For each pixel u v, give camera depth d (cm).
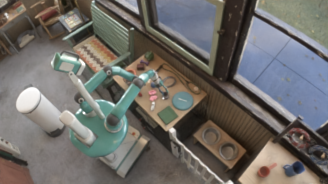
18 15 314.1
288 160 144.8
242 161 225.4
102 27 267.8
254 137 193.9
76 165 233.6
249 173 143.0
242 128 202.0
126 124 170.7
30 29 399.1
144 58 234.6
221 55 157.1
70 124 131.2
